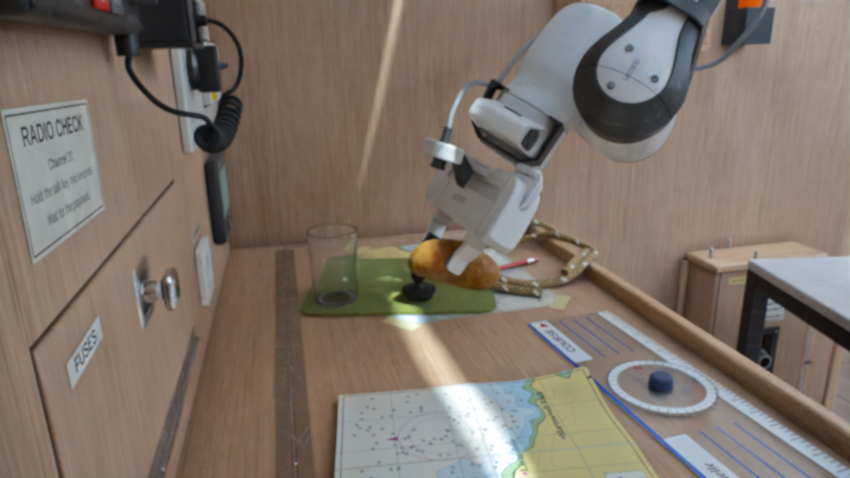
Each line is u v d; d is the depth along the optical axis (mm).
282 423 506
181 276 532
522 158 661
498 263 886
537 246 962
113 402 313
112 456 304
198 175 698
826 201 1242
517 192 600
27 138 238
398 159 1005
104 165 337
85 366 276
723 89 1113
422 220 1045
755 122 1149
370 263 884
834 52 1148
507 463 441
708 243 1201
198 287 626
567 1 944
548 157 668
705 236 1195
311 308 729
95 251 309
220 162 794
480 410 508
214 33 888
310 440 483
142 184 422
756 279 967
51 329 246
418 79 977
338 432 484
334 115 961
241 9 887
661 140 624
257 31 901
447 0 953
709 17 539
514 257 912
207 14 879
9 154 222
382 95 970
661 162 1125
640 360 590
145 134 446
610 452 451
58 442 240
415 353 623
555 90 642
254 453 470
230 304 757
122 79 393
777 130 1166
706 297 1150
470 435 475
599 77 542
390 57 957
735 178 1174
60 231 263
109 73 364
